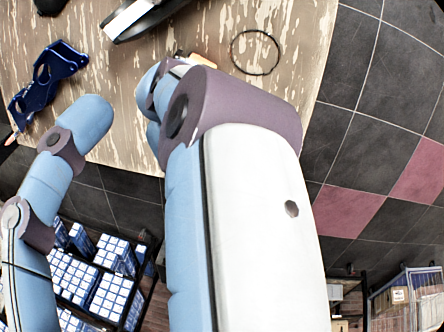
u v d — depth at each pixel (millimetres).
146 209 1916
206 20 267
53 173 73
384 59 856
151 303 2180
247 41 276
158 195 1768
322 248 1833
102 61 325
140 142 415
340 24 823
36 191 66
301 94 307
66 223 2110
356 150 1209
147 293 2260
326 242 1772
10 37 300
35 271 53
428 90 855
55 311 53
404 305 1715
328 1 216
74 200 2117
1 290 1294
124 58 318
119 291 1625
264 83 309
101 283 1648
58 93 377
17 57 332
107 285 1646
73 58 319
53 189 73
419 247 1645
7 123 1641
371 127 1099
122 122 395
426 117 950
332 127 1161
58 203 75
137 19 240
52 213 71
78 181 1895
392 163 1196
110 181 1788
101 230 1994
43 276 55
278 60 282
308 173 1380
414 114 969
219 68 307
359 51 876
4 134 1755
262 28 261
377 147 1161
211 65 285
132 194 1829
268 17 250
